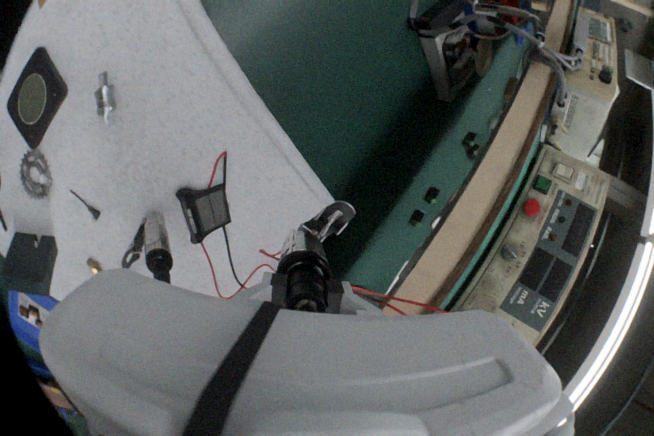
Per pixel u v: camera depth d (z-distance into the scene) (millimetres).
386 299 523
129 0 116
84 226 164
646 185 2848
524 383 59
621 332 496
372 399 55
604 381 391
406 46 533
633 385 560
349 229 685
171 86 219
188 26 198
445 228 336
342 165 560
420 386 62
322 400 51
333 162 535
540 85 364
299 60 371
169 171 261
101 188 181
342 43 413
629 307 521
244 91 288
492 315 110
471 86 868
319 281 133
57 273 116
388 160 680
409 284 322
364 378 61
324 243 630
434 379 66
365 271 867
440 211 1155
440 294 296
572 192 332
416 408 52
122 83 164
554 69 299
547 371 63
